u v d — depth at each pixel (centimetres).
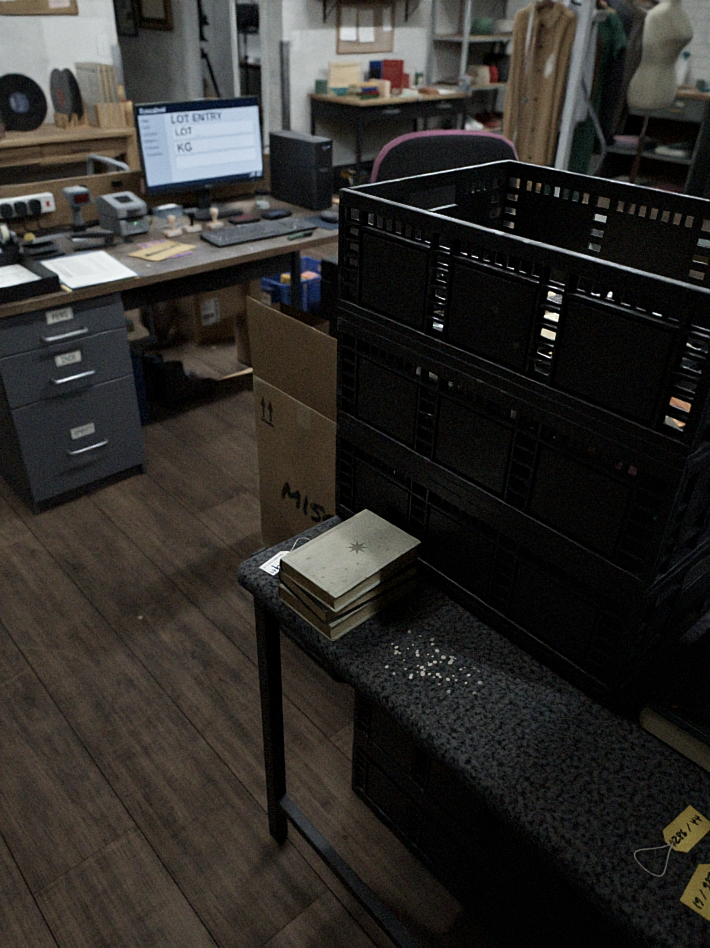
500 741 91.1
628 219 106.4
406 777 145.7
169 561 233.3
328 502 176.2
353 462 118.8
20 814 161.4
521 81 453.4
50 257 249.6
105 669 196.0
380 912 130.9
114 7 685.8
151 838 157.4
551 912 124.2
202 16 622.2
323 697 189.7
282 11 527.0
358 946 140.5
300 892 148.7
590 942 142.0
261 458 193.5
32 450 239.0
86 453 252.8
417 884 150.5
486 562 103.1
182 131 281.3
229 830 159.3
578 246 113.8
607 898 76.0
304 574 103.6
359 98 534.6
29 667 196.0
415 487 110.0
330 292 368.6
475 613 109.7
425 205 237.0
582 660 95.7
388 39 595.0
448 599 112.2
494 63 649.2
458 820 136.9
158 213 301.9
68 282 227.2
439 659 102.0
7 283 226.3
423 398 101.0
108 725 181.2
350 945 140.6
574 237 113.8
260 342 172.7
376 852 155.9
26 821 160.0
